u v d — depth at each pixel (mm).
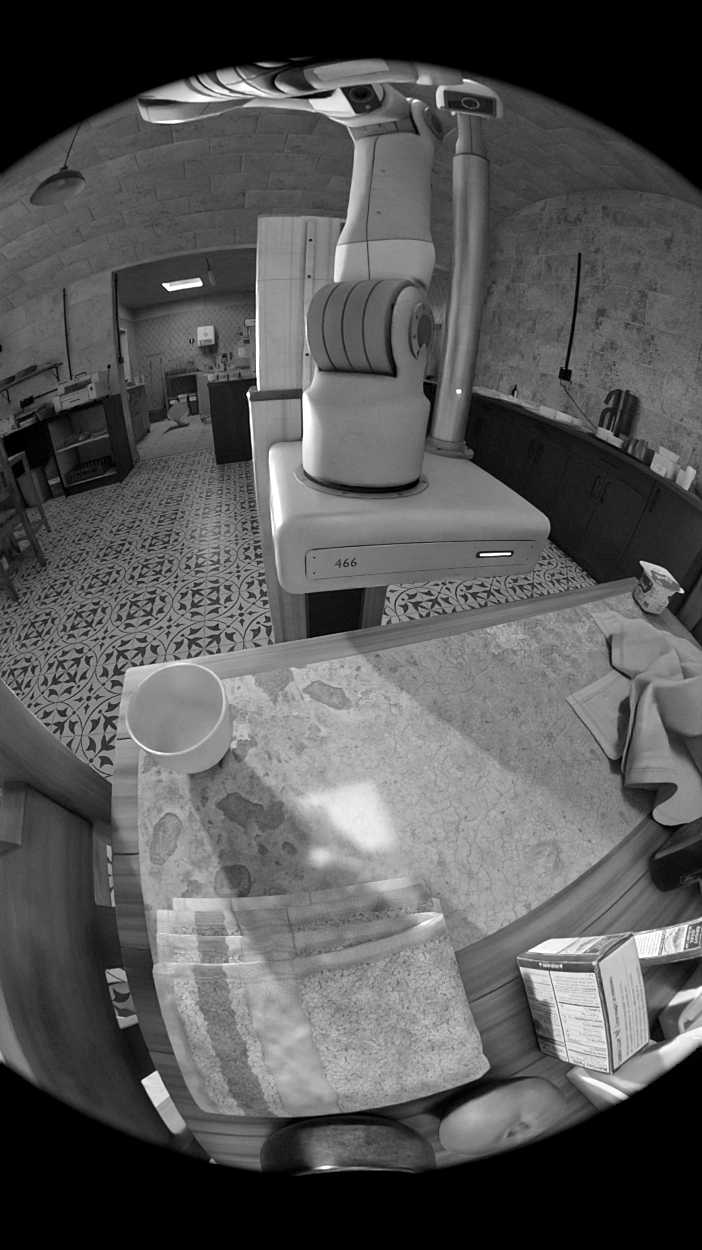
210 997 76
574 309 1371
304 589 303
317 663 267
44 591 1496
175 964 86
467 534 295
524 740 217
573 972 65
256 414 423
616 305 1048
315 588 305
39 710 963
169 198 927
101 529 2021
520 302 1803
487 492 339
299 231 243
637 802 166
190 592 1518
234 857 156
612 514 1491
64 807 136
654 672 213
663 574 319
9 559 1578
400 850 164
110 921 125
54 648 1200
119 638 1277
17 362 1703
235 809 178
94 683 1095
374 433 265
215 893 138
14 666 1093
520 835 165
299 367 391
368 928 113
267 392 403
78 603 1431
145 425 4290
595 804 173
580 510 1721
